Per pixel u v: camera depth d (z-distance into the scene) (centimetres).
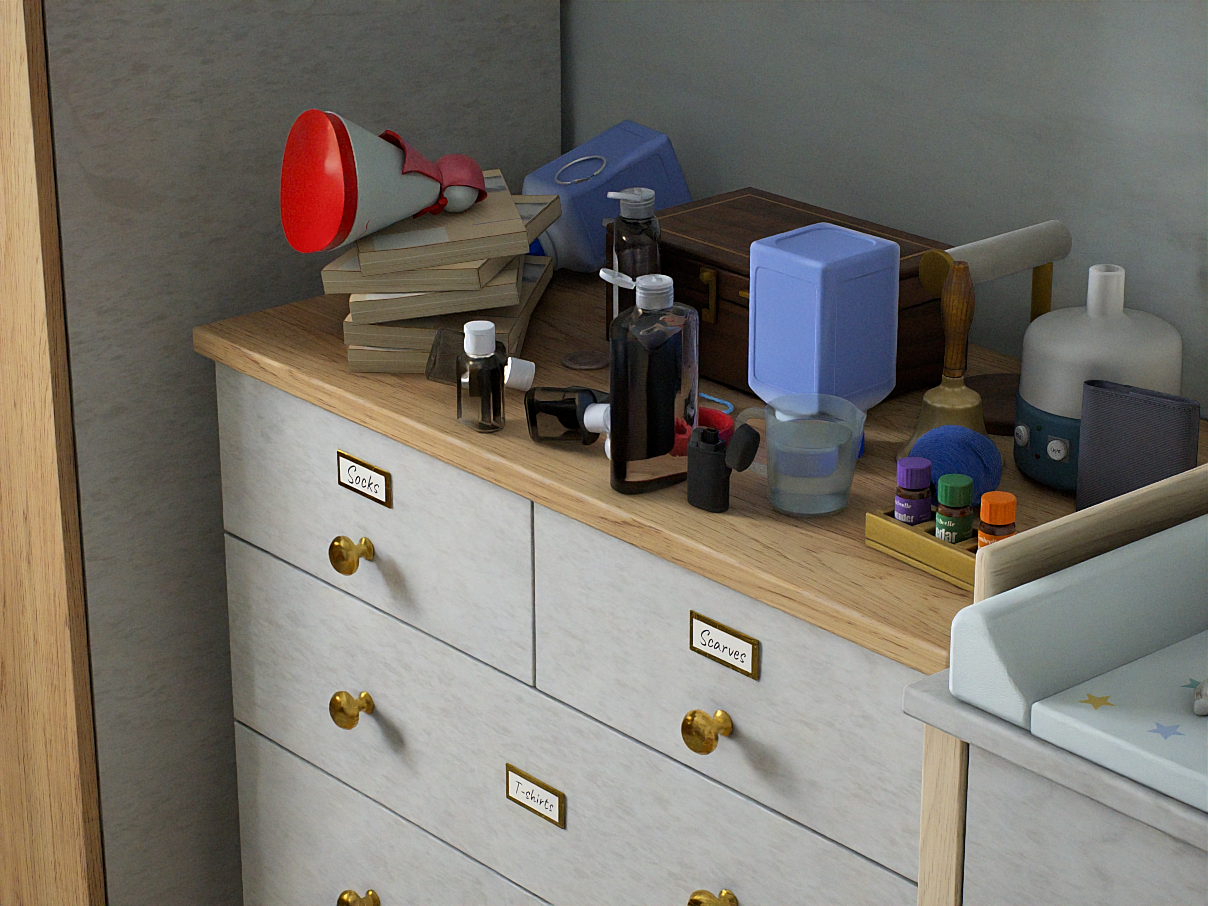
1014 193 252.6
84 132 258.1
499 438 236.3
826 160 269.1
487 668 242.4
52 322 261.4
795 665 212.9
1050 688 178.5
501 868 247.7
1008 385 242.9
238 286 273.2
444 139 284.3
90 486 268.5
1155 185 240.8
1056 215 249.6
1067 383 220.7
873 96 262.7
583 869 238.8
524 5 286.3
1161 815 170.6
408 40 278.4
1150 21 237.3
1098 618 183.1
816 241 227.9
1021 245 234.8
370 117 277.9
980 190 255.5
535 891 244.7
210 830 288.4
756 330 229.1
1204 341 240.8
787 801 217.2
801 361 226.3
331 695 261.6
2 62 256.0
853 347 226.2
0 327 269.4
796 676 213.1
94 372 265.5
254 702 272.0
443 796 251.8
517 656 238.8
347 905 261.7
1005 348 257.7
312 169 247.9
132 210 263.5
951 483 209.2
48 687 277.2
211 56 264.6
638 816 231.5
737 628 216.9
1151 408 213.5
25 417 268.1
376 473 247.5
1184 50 235.4
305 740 266.8
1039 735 177.4
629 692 228.6
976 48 252.1
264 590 266.0
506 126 288.9
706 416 238.2
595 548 227.6
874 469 229.8
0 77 256.9
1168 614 186.1
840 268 222.7
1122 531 192.8
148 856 284.3
